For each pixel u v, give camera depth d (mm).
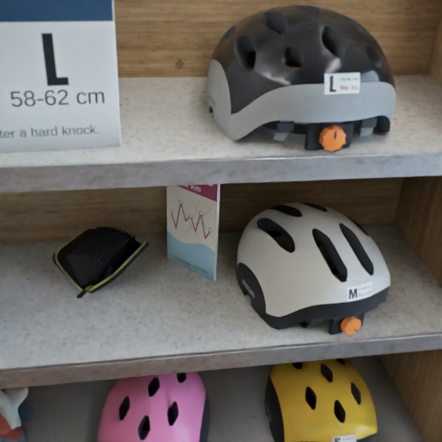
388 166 675
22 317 837
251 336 823
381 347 832
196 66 889
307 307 787
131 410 923
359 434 935
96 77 616
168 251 968
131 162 621
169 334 820
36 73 600
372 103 645
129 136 690
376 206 1080
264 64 640
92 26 589
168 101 798
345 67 618
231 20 862
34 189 618
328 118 636
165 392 949
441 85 912
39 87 608
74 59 602
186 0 837
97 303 871
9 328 817
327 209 887
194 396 975
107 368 767
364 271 788
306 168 659
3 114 614
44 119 627
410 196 1038
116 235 932
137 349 792
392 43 921
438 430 980
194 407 958
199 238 908
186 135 700
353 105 634
